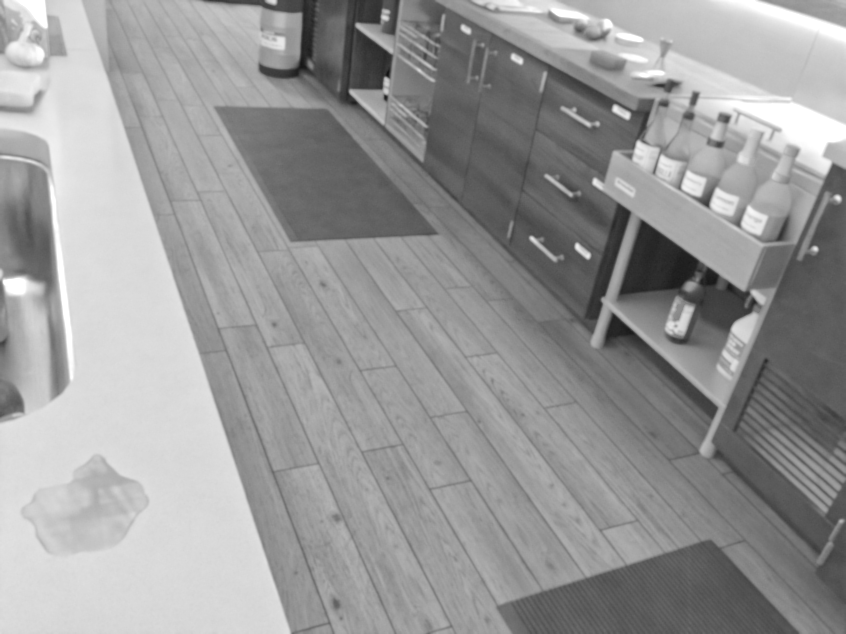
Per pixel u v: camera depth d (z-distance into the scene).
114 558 0.526
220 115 3.871
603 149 2.337
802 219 1.762
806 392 2.095
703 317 2.452
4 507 0.548
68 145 1.101
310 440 1.955
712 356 2.255
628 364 2.484
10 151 1.137
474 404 2.183
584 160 2.424
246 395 2.067
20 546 0.523
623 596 1.674
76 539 0.534
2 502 0.552
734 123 1.987
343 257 2.808
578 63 2.373
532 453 2.041
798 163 1.789
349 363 2.260
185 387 0.690
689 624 1.637
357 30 4.098
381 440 1.995
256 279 2.583
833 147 1.615
